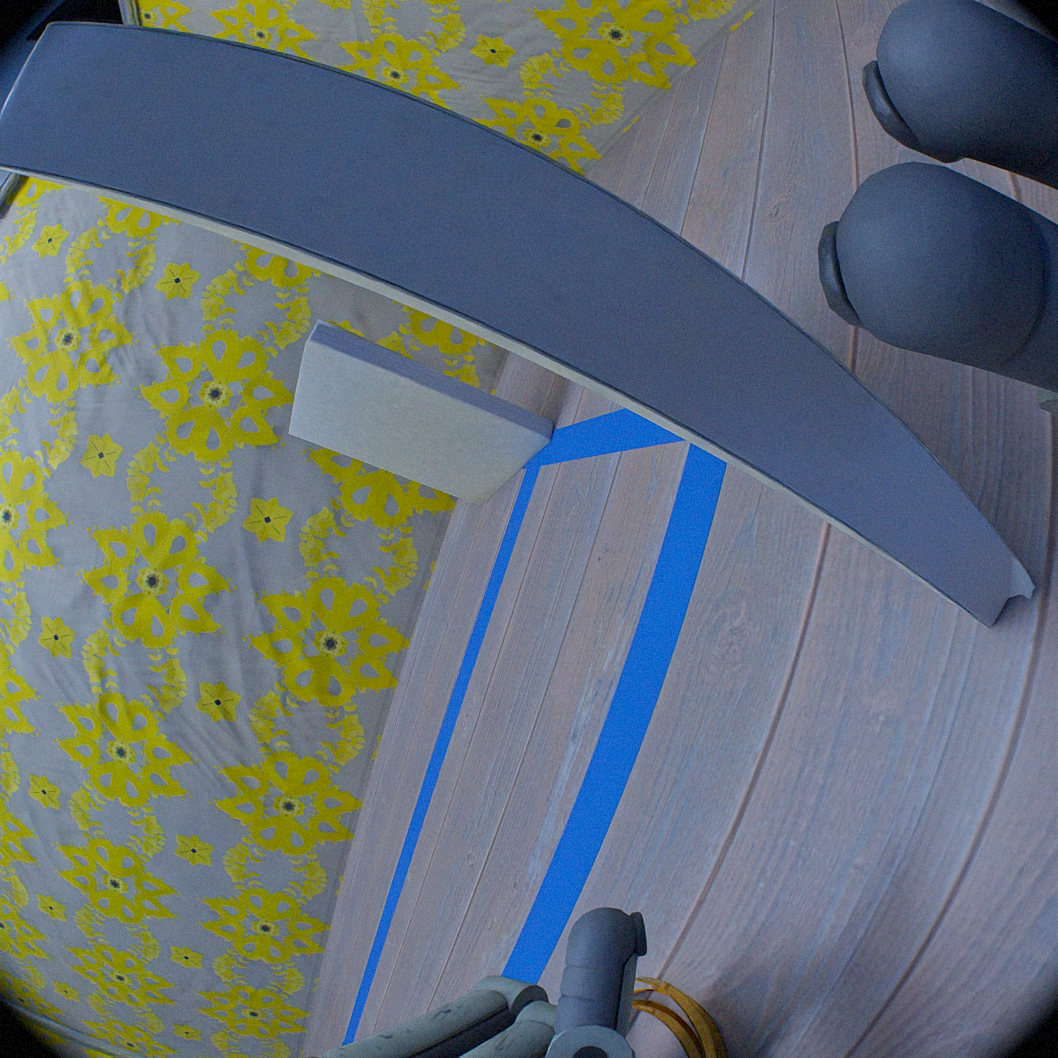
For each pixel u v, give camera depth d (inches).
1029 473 3.93
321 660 23.53
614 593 10.83
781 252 9.04
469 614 18.58
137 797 19.46
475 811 12.87
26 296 16.67
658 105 19.76
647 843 7.27
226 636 21.77
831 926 4.10
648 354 2.12
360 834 22.79
